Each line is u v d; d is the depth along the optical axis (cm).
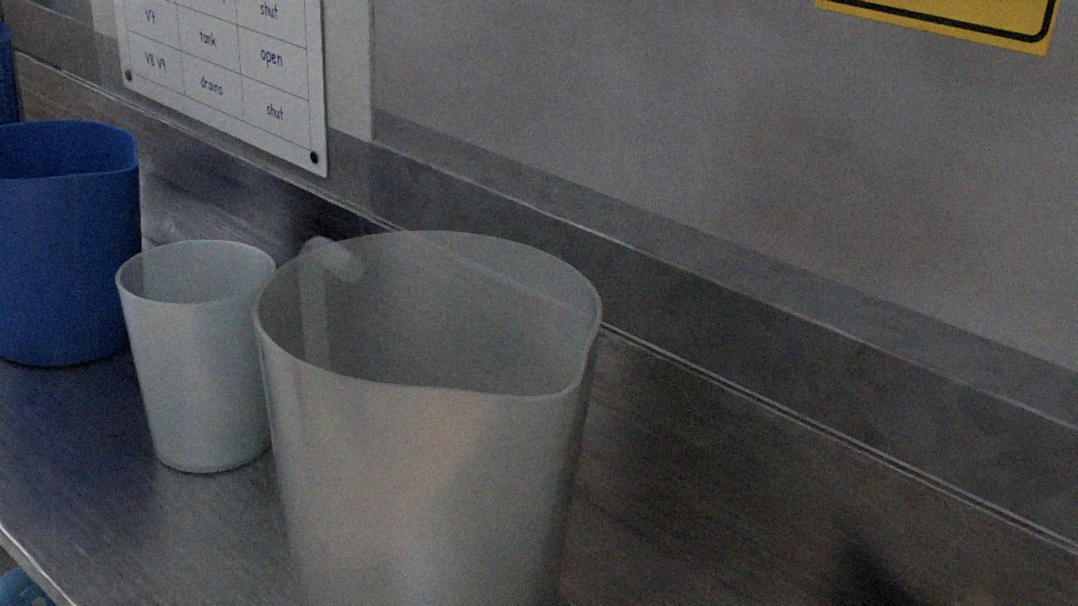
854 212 83.5
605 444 49.5
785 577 44.4
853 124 81.4
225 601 44.5
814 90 82.8
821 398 41.2
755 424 43.2
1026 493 36.6
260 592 45.0
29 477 51.0
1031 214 74.3
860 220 83.3
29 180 54.1
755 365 42.8
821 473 41.7
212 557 46.8
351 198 58.1
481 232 51.7
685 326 44.7
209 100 64.7
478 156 54.0
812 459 41.8
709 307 43.6
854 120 81.3
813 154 84.4
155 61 67.7
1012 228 75.5
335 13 54.4
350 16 53.7
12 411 55.7
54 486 50.5
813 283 43.0
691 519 47.1
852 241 84.3
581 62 97.7
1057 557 36.1
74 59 75.6
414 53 112.7
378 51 116.6
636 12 92.0
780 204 87.8
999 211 75.8
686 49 89.6
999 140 74.4
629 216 48.1
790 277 43.4
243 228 65.8
